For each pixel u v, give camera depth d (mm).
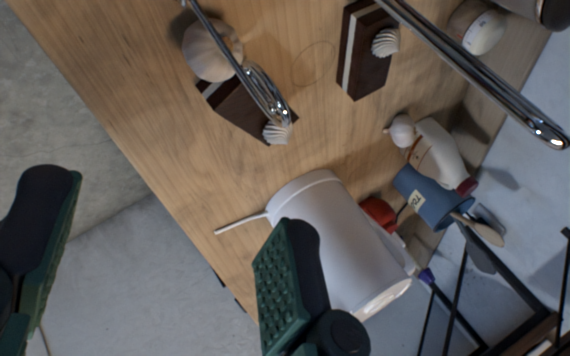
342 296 644
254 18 443
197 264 1880
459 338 1651
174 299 1816
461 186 807
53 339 1780
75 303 1844
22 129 1447
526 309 1160
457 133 978
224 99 440
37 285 91
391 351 1649
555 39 666
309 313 116
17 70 1298
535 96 757
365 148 808
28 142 1495
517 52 716
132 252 1933
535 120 134
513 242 1048
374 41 503
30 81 1345
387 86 690
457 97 876
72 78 378
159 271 1880
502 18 616
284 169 696
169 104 462
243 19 436
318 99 609
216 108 443
